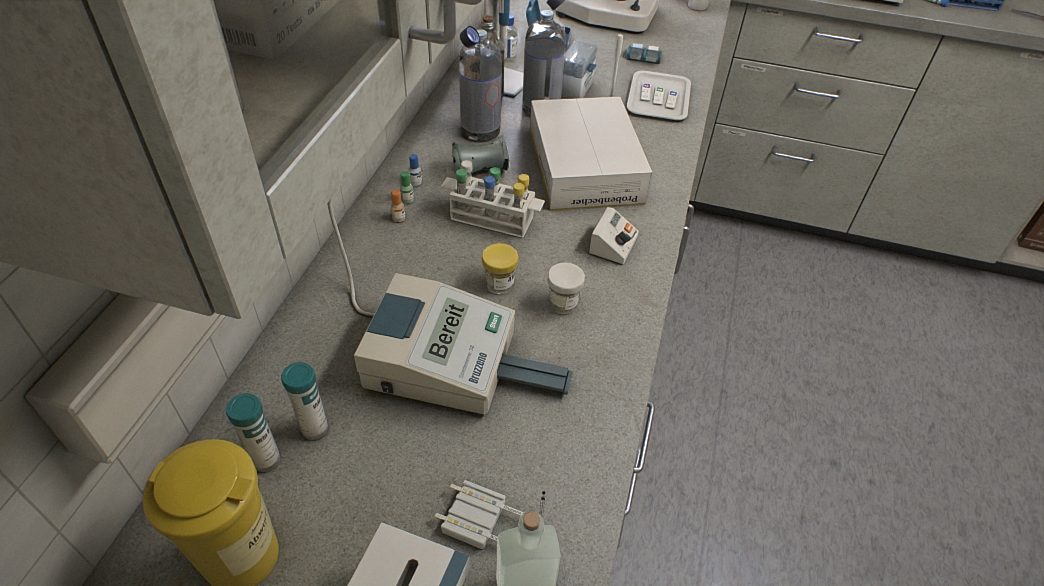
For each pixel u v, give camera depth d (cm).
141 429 91.7
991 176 229.8
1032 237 251.9
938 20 200.5
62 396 72.3
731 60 227.0
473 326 108.9
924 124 224.1
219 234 39.8
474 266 127.5
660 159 151.2
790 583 182.5
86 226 41.1
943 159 230.3
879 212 250.0
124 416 79.5
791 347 235.4
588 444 103.9
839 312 246.9
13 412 71.7
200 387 102.3
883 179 240.9
